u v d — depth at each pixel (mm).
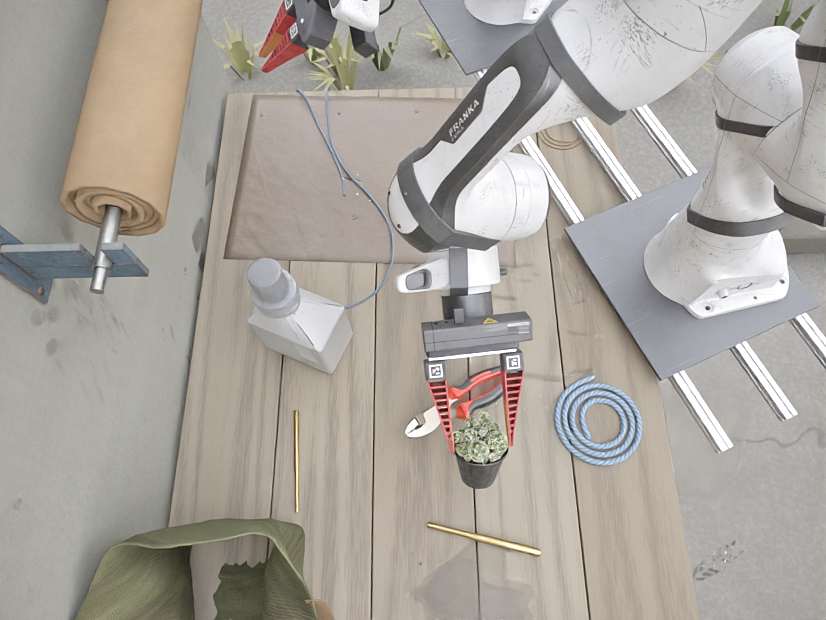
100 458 723
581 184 1087
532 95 477
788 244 1855
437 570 847
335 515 878
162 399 894
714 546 1595
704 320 954
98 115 578
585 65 460
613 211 1033
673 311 961
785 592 1550
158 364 883
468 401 916
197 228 1039
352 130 1142
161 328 896
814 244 1858
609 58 453
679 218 899
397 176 607
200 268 1049
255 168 1112
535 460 902
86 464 694
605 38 448
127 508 785
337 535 867
